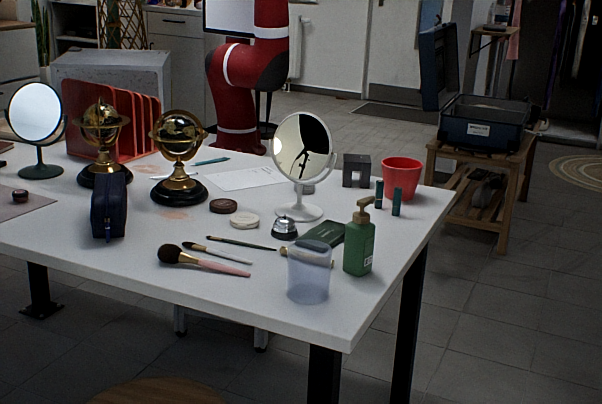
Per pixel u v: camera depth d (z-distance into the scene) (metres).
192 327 2.561
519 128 3.100
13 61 4.491
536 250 3.362
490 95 5.194
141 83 2.970
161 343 2.451
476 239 3.459
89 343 2.432
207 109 4.932
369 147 4.960
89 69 2.927
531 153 3.905
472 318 2.713
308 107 6.093
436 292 2.905
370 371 2.344
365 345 2.496
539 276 3.092
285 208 1.657
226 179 1.875
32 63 4.644
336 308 1.236
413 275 1.881
